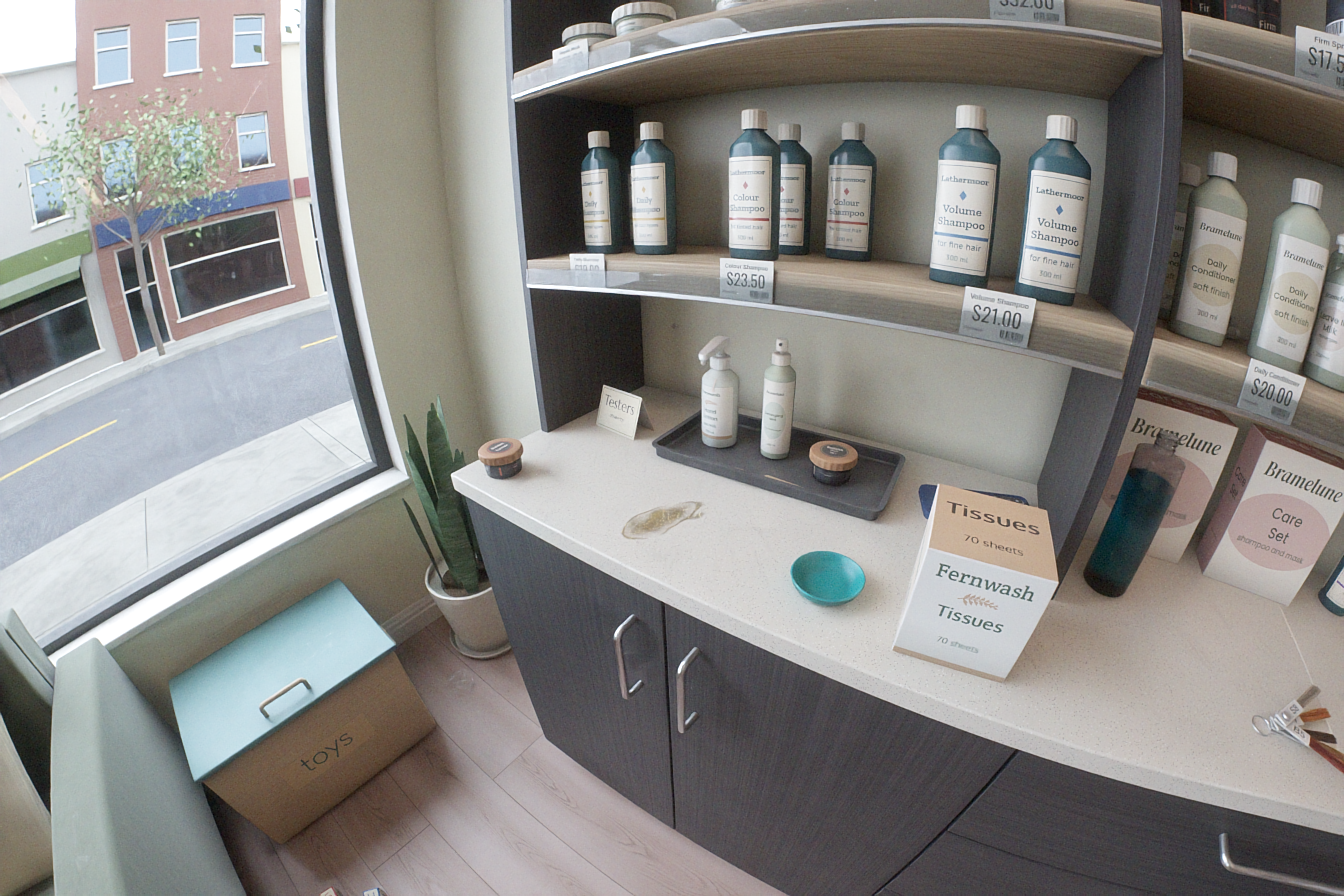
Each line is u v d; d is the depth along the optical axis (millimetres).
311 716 838
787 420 713
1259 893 173
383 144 1023
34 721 395
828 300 479
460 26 944
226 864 563
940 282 465
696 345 934
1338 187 214
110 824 317
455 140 1117
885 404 759
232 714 751
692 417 843
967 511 395
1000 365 624
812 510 625
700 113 729
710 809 729
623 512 634
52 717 409
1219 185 249
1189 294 308
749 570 528
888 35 379
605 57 496
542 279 712
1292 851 152
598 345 903
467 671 1365
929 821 434
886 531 576
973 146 382
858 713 435
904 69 482
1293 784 164
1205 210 267
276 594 1075
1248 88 190
